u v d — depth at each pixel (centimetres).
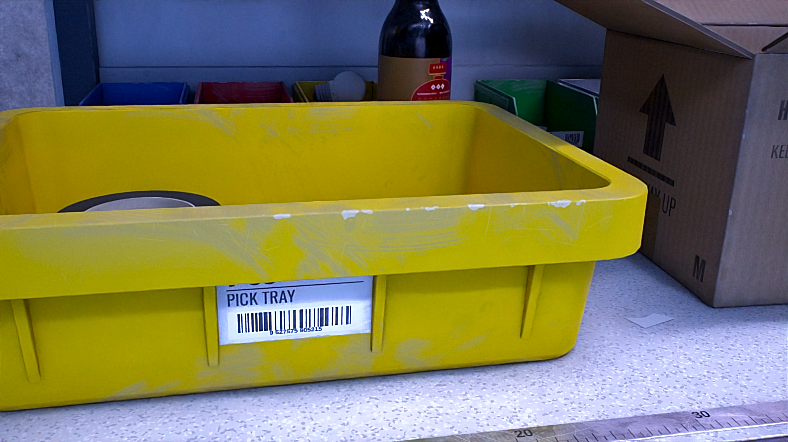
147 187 62.2
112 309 38.4
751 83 48.8
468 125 66.2
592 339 49.1
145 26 97.9
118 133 60.7
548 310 44.4
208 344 40.0
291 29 101.7
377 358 43.1
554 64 110.8
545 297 44.0
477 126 65.2
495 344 44.5
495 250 39.8
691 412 41.1
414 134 66.1
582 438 38.6
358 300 41.2
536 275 42.4
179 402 41.0
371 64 105.4
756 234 52.4
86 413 39.9
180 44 99.5
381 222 37.9
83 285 35.6
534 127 57.5
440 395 42.3
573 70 109.1
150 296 38.6
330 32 102.9
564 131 91.4
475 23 106.5
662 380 44.4
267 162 63.9
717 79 52.2
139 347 39.6
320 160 64.8
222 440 37.9
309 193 65.3
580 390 43.1
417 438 38.4
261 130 63.2
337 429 39.0
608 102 68.5
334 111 64.1
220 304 39.5
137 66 98.1
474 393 42.6
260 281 37.5
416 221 38.3
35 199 59.2
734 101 50.4
